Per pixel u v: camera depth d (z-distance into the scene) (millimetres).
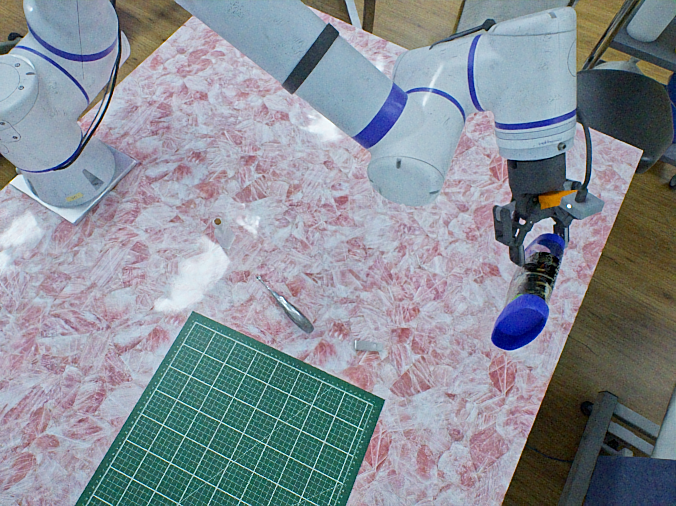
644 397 1562
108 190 1070
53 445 843
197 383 889
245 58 1263
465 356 916
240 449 839
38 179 974
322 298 967
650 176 1946
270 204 1064
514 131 571
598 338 1647
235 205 1063
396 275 990
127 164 1094
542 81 530
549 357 917
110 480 817
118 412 868
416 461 835
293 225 1041
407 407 874
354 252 1013
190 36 1297
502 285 982
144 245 1017
